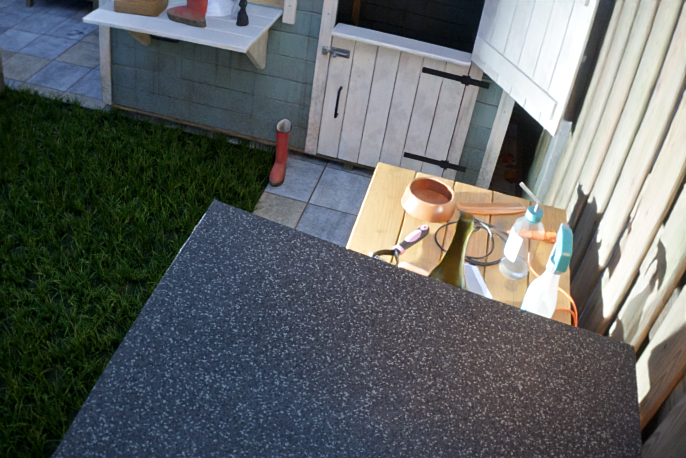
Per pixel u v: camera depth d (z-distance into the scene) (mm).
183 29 2436
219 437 753
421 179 1623
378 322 971
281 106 2984
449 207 1559
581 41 1998
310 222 2764
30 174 2681
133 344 823
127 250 2429
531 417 893
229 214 1070
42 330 2059
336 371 881
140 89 3104
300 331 920
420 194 1634
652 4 1518
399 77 2751
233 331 888
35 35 3856
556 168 2406
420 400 875
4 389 1847
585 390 957
